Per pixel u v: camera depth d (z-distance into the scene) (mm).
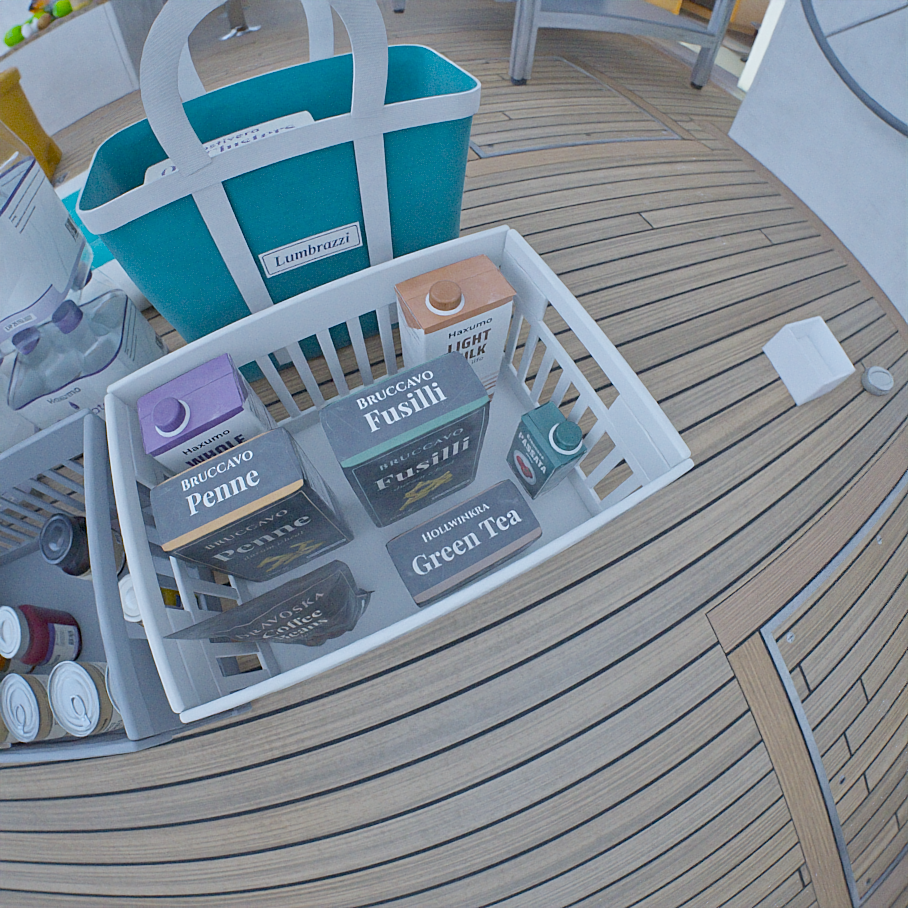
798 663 410
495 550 385
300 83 357
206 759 357
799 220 788
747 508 494
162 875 278
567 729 391
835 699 384
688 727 387
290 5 1526
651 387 562
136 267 308
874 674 391
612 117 903
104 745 194
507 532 392
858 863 260
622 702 402
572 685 410
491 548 385
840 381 543
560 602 447
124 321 418
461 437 348
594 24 820
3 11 1011
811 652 414
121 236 274
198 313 389
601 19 805
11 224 218
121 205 249
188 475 287
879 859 253
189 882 281
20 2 1047
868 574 453
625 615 441
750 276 676
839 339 632
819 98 623
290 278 411
